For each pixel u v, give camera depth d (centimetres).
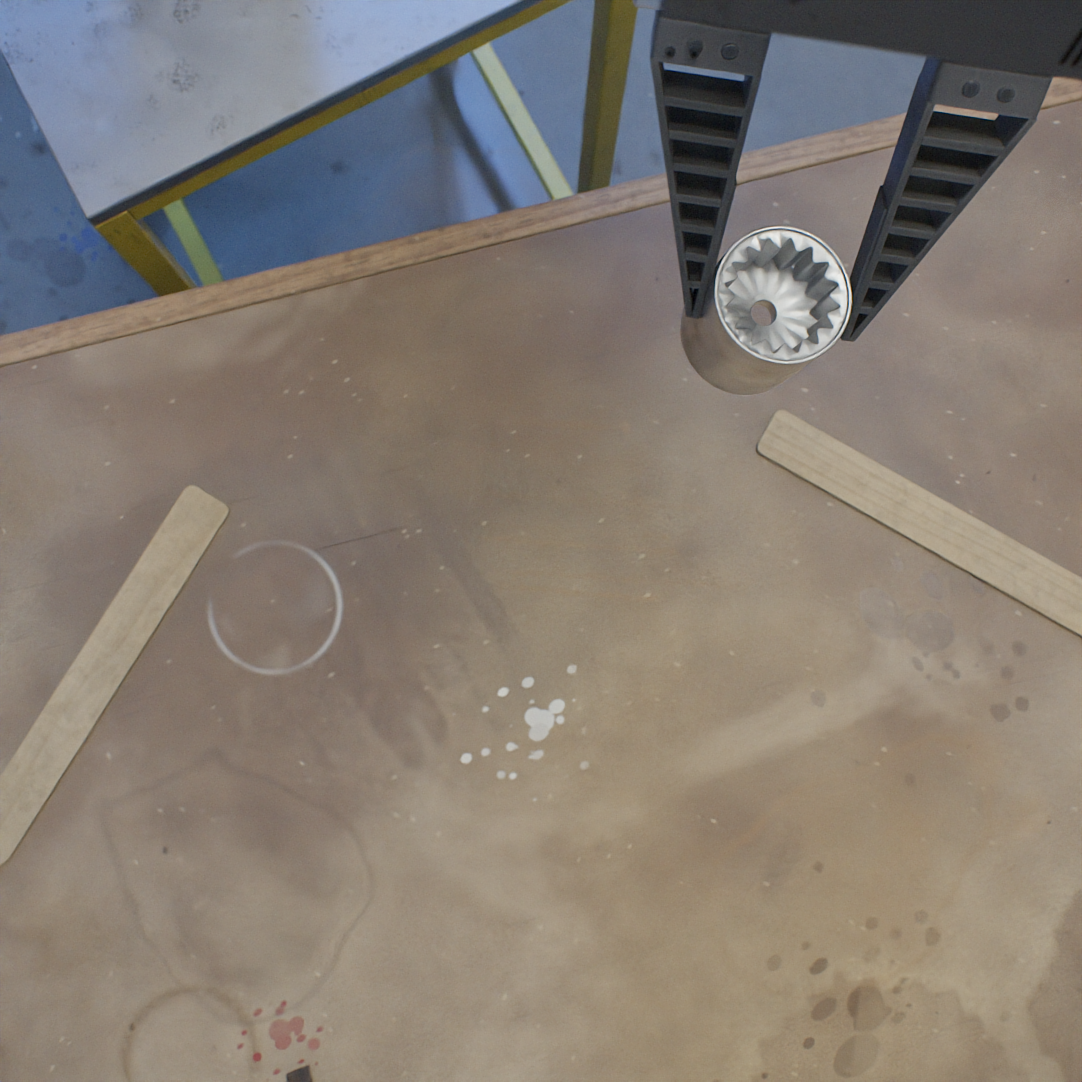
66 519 74.2
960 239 76.3
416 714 73.1
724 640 73.6
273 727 73.0
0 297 168.0
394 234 169.1
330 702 73.2
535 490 74.5
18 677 73.2
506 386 75.2
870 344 75.6
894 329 75.7
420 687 73.3
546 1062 71.0
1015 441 75.0
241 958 71.6
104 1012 71.2
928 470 74.8
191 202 169.5
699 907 72.0
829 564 74.1
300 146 170.4
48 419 74.9
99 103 86.5
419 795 72.6
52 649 73.4
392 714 73.1
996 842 72.4
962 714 73.2
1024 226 76.4
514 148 170.5
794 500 74.5
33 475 74.5
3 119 170.6
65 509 74.3
